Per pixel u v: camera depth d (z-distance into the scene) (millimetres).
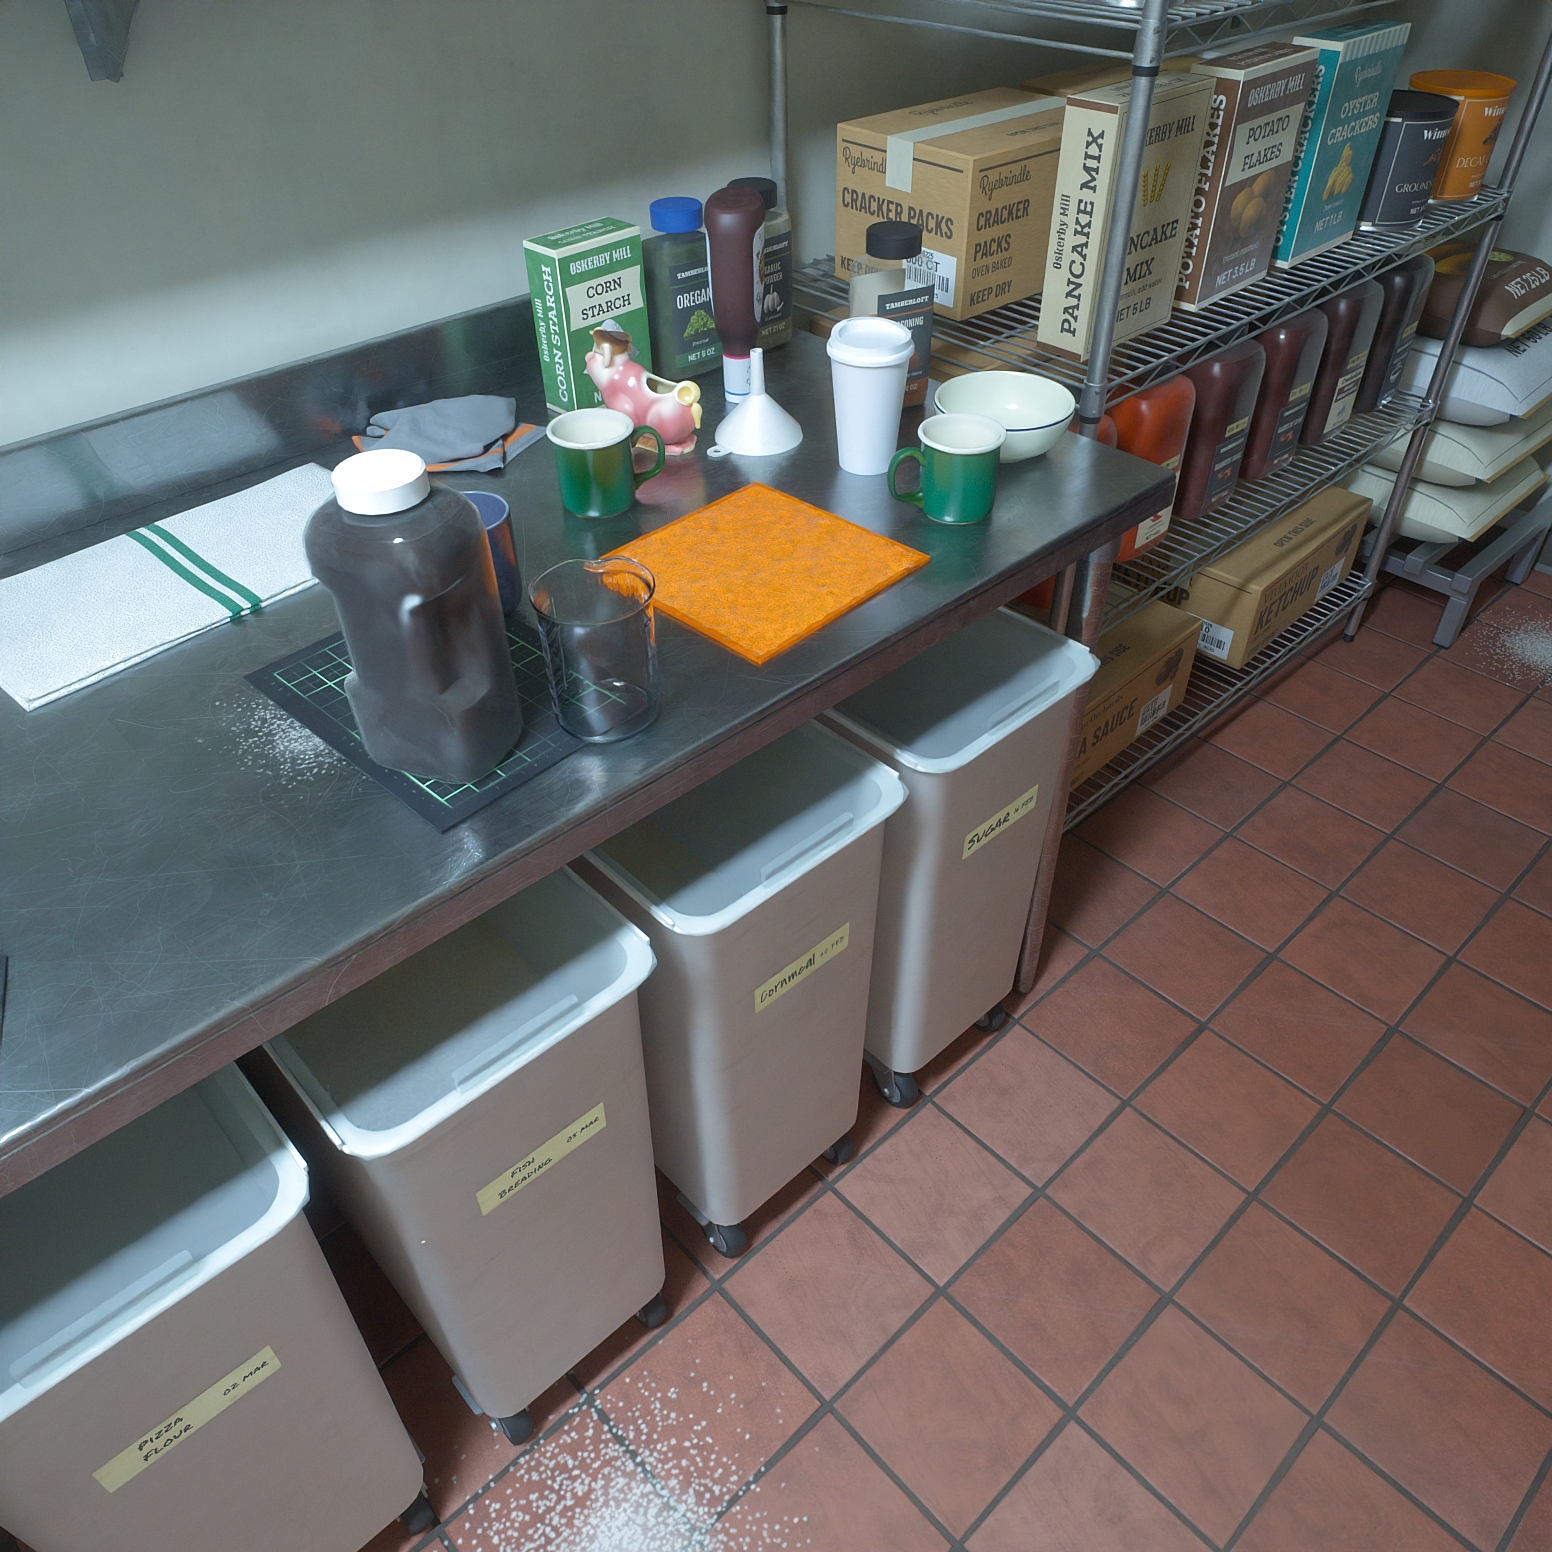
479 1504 1384
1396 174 1852
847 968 1374
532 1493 1392
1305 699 2527
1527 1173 1687
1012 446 1322
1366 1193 1667
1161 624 2130
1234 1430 1434
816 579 1176
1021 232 1619
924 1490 1389
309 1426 1073
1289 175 1660
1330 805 2279
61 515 1260
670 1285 1579
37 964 818
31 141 1128
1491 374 2367
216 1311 910
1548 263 2612
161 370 1300
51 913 854
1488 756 2380
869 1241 1622
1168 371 1721
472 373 1511
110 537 1266
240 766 976
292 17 1227
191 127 1212
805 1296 1565
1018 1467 1408
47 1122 729
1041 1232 1628
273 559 1216
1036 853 1599
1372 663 2624
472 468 1366
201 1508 1021
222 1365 947
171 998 794
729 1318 1544
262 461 1380
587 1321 1356
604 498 1268
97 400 1270
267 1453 1048
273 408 1360
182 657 1095
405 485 814
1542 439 2564
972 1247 1614
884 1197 1671
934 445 1214
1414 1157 1708
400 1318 1549
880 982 1597
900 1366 1496
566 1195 1186
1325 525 2392
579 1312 1331
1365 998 1925
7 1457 834
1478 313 2358
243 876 880
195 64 1189
